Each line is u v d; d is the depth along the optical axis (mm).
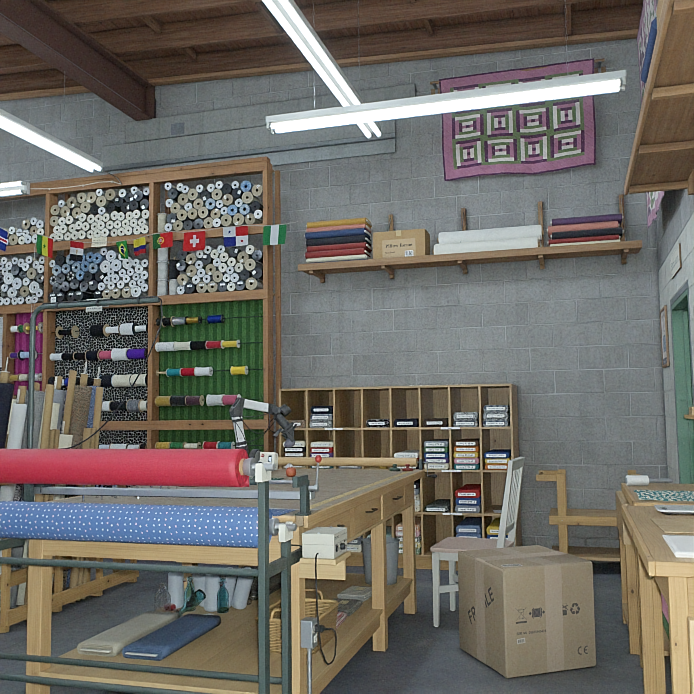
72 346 7715
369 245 7116
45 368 7631
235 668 3240
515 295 6880
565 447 6658
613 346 6612
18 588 5168
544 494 6677
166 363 7401
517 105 6887
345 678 3751
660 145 3854
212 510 2796
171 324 7299
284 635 2699
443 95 5208
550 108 6812
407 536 4980
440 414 6973
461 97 5174
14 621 4668
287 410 5184
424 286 7121
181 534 2795
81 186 7676
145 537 2845
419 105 5246
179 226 7339
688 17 2619
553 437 6693
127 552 3154
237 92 7826
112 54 7436
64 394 5725
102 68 7380
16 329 7806
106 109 8257
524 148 6859
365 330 7249
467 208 7064
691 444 5647
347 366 7271
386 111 5309
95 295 7547
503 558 4006
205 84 7939
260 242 7624
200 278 7274
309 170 7537
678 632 1958
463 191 7087
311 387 7356
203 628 3720
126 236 7484
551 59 6952
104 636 3562
